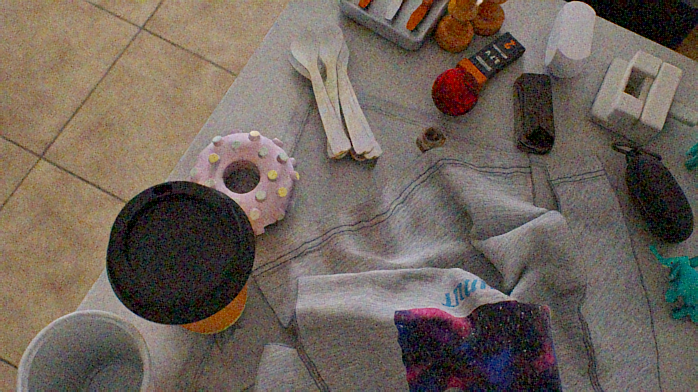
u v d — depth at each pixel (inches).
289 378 18.35
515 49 23.09
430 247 20.28
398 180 21.27
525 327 17.71
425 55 23.20
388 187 21.04
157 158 55.21
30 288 50.74
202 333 18.79
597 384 19.40
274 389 18.17
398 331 18.08
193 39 59.49
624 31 24.13
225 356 19.06
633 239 21.27
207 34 59.77
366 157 21.07
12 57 57.63
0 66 57.24
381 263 19.53
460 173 20.82
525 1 24.31
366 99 22.38
